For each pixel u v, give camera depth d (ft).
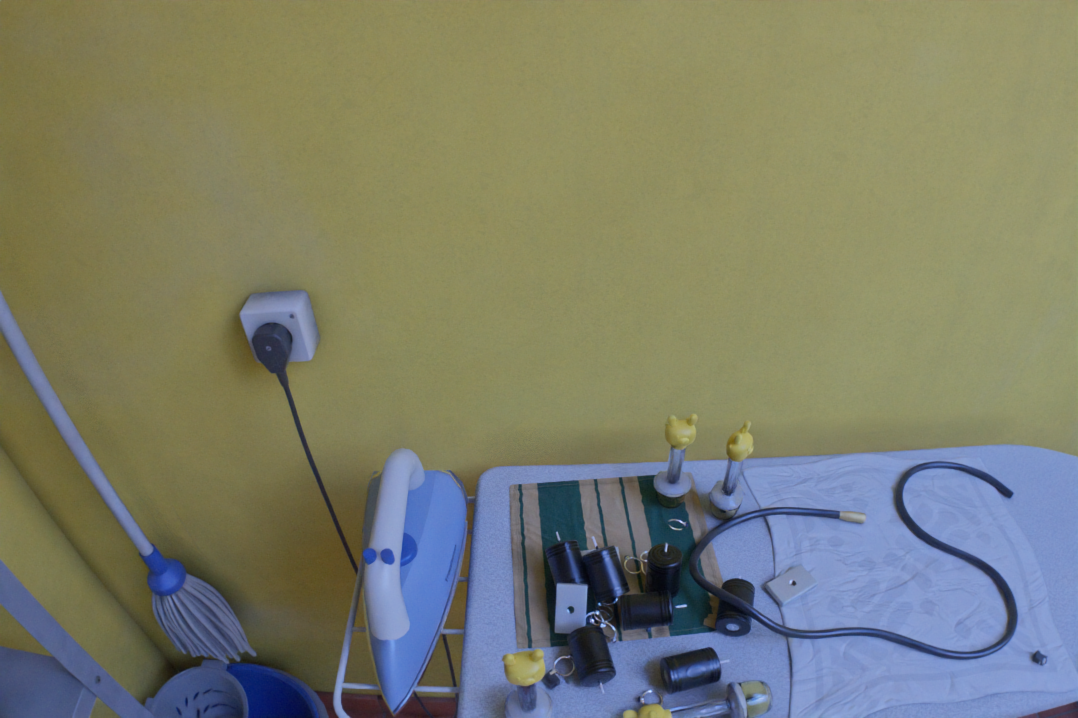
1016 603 1.990
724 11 1.692
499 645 2.075
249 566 3.490
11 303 2.349
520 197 2.100
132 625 4.014
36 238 2.157
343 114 1.915
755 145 1.957
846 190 2.038
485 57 1.806
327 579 3.535
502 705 1.912
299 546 3.341
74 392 2.670
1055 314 2.312
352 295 2.347
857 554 2.243
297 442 2.837
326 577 3.523
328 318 2.412
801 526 2.364
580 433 2.773
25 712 1.978
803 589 2.124
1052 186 1.951
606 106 1.898
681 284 2.300
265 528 3.252
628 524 2.428
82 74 1.769
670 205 2.106
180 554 3.454
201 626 3.463
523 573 2.286
